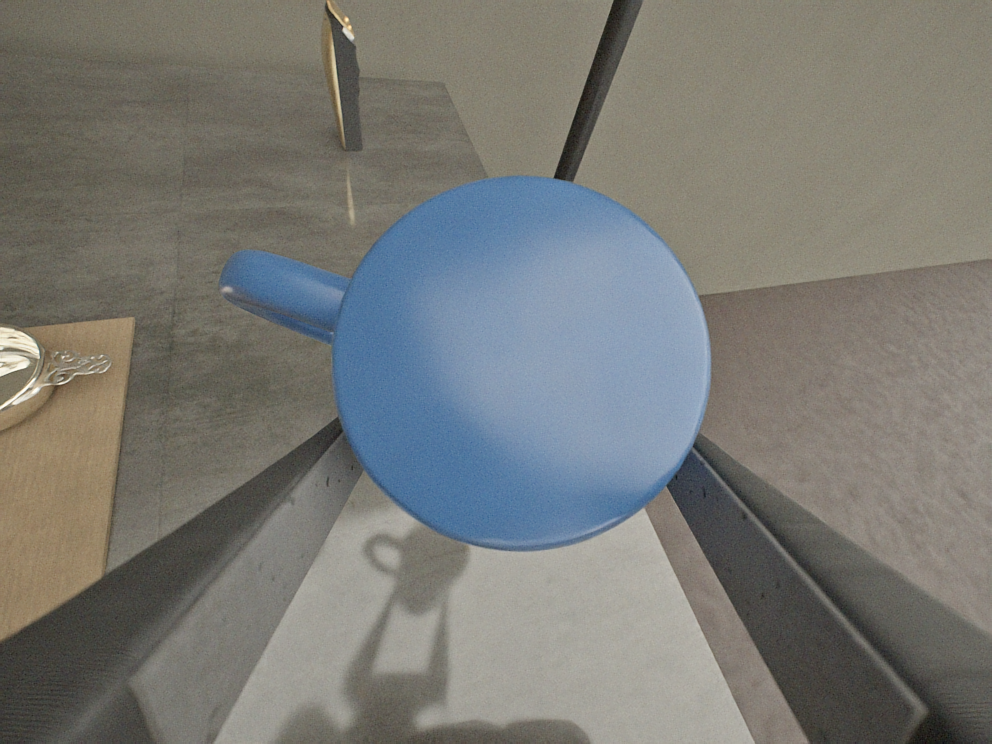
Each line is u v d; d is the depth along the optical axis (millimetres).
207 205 487
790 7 907
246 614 54
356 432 70
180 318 404
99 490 312
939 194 1802
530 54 831
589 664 319
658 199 1300
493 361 71
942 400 1898
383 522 343
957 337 2187
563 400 69
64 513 300
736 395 1665
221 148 543
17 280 391
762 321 1940
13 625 264
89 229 437
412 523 347
